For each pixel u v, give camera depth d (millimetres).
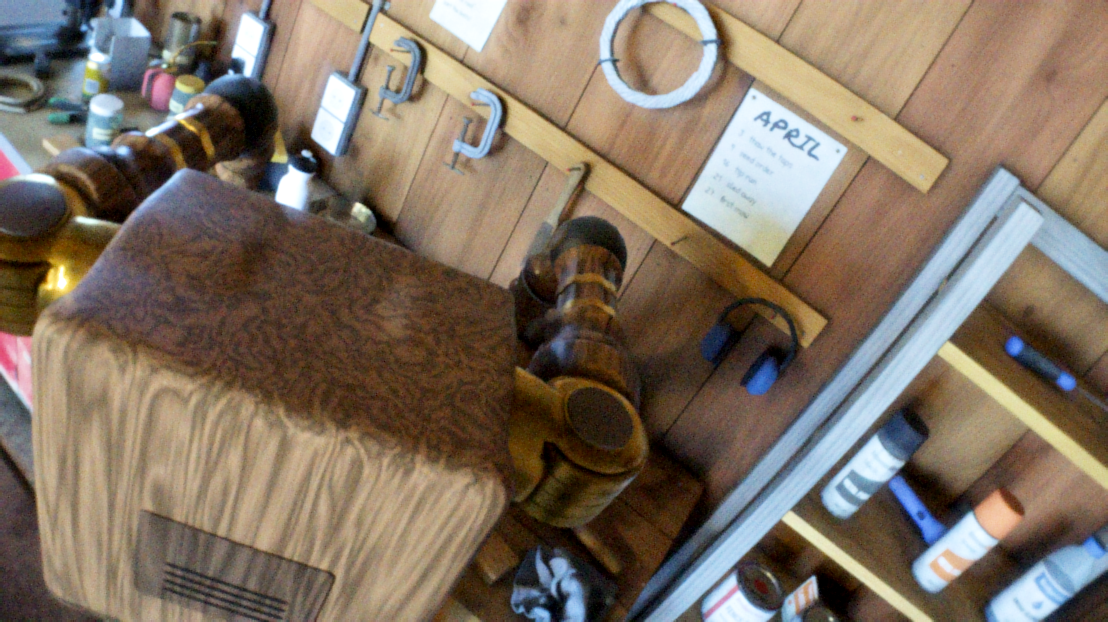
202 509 471
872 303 1270
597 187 1450
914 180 1150
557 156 1472
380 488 452
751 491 1437
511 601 1107
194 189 547
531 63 1457
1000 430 1211
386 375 486
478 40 1494
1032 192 1074
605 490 577
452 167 1571
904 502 1214
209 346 435
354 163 1771
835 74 1181
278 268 520
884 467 1052
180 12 1778
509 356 552
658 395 1552
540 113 1483
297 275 524
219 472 448
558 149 1466
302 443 433
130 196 556
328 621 548
